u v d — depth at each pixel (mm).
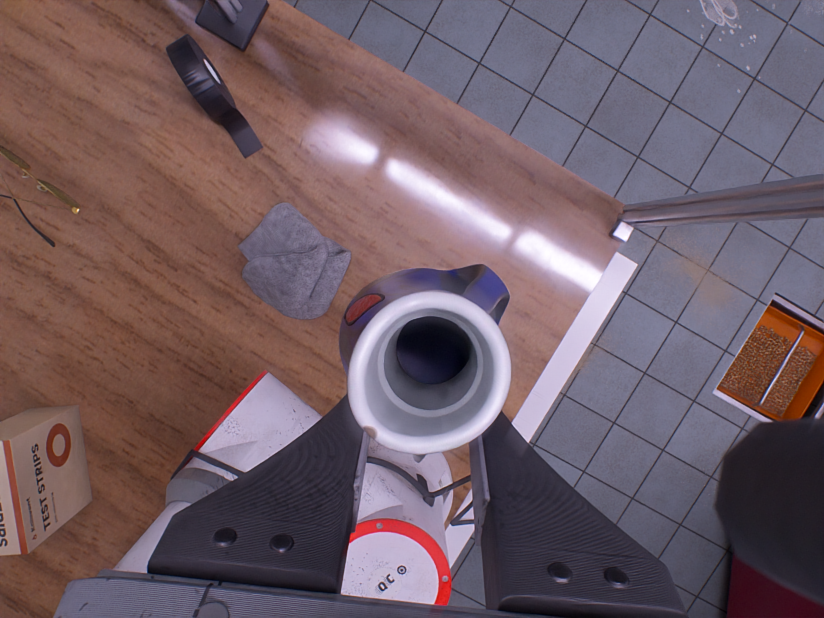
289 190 699
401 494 568
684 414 1574
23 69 683
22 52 681
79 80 684
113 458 736
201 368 723
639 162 1499
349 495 135
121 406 728
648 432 1580
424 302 121
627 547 127
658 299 1539
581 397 1568
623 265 712
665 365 1559
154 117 689
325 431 155
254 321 716
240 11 663
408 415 138
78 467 716
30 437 631
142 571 441
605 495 1599
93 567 752
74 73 683
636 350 1554
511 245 706
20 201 700
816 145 1495
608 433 1580
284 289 664
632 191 1508
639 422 1576
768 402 1689
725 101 1482
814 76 1475
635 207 660
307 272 649
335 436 154
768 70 1474
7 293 712
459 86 1478
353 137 692
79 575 753
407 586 530
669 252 1525
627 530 1611
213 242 706
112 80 684
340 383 725
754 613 1442
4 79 684
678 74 1475
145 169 696
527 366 723
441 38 1465
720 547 1617
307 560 116
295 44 680
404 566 527
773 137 1492
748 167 1501
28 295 713
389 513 535
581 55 1470
